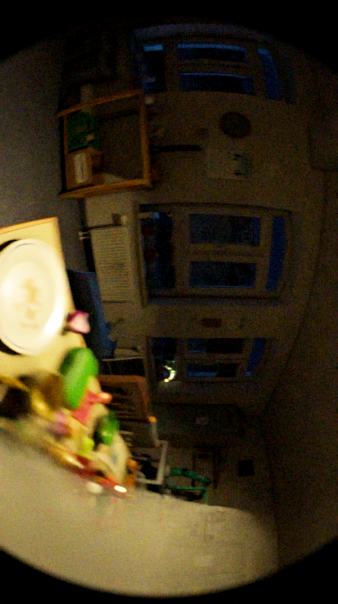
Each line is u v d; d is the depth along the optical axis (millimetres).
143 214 1776
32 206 1113
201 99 1143
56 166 1268
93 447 630
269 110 1076
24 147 860
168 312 2260
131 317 2355
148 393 3023
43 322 436
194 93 1116
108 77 965
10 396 305
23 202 1015
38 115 848
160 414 2904
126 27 642
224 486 2050
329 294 1539
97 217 1840
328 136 864
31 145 915
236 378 2927
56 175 1301
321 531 594
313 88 778
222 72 1042
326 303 1593
